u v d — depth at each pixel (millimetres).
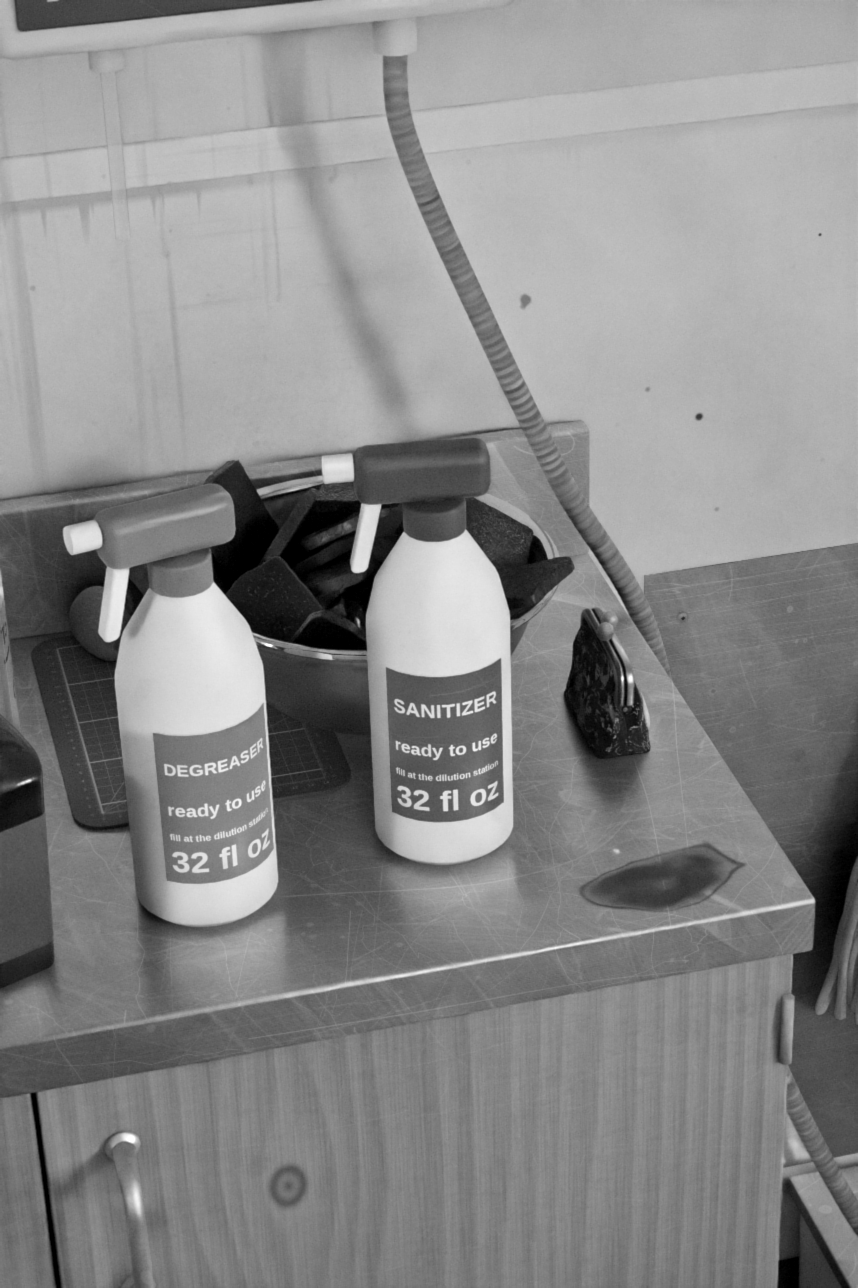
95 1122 1567
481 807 1608
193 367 1841
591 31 1795
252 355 1848
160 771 1524
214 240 1800
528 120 1810
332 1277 1671
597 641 1732
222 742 1516
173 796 1529
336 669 1665
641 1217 1711
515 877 1615
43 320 1798
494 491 1913
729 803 1676
